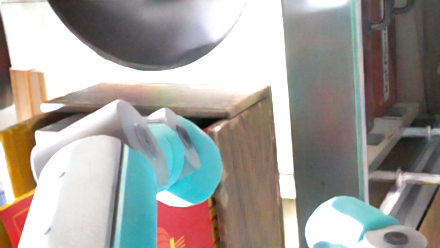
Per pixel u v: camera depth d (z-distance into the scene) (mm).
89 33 436
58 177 125
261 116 393
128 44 430
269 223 412
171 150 169
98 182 121
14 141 377
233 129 361
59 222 111
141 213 122
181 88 410
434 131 645
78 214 112
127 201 121
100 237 107
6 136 371
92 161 128
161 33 421
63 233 108
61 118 411
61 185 122
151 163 146
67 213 113
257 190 393
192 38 411
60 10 437
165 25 419
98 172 124
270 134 406
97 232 108
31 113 468
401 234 212
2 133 369
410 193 575
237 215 371
